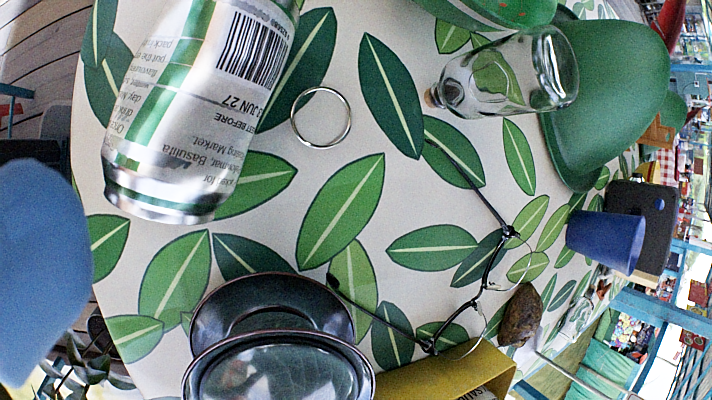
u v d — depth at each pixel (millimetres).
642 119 167
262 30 84
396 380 187
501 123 207
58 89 432
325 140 153
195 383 86
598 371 3802
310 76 142
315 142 150
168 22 75
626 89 159
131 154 67
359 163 163
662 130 287
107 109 97
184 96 81
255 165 139
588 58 177
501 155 212
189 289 132
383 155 169
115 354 531
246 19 79
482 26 126
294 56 136
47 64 371
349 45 147
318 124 149
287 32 94
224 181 94
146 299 121
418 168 180
